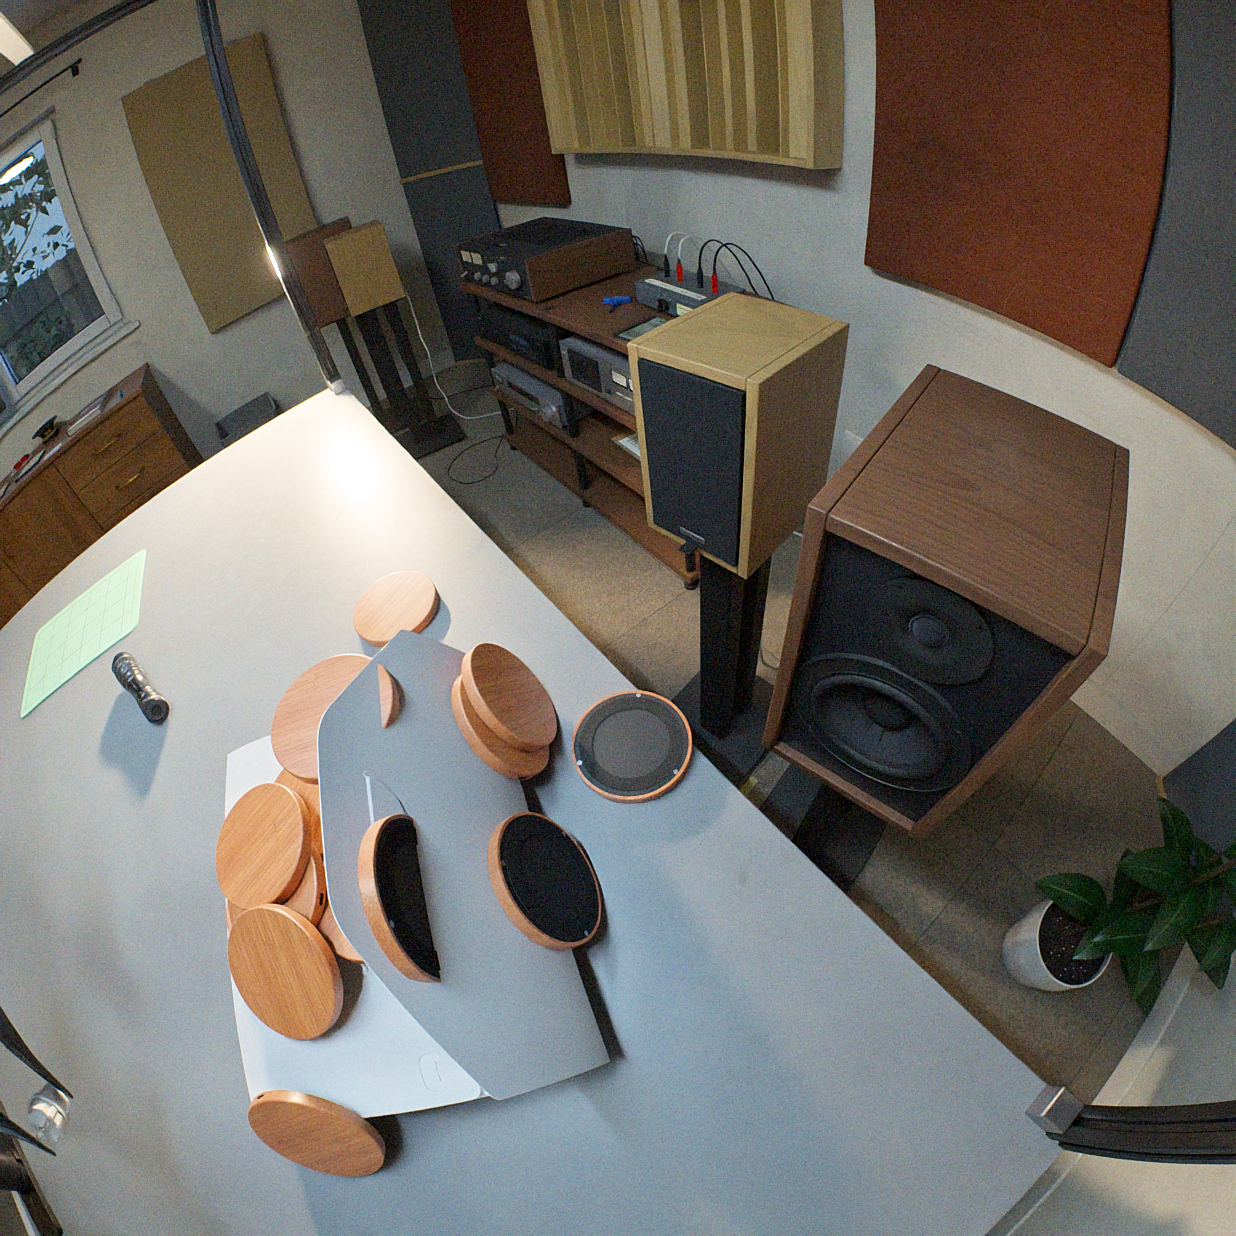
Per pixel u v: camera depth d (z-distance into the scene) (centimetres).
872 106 75.3
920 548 31.6
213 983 35.0
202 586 66.4
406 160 178.5
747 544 65.7
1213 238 39.6
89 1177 17.9
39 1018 29.0
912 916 96.3
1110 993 76.0
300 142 150.1
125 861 42.0
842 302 114.8
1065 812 102.6
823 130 81.6
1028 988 82.2
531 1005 27.9
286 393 218.3
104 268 132.8
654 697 47.8
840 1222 22.3
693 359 52.6
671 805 42.9
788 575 153.5
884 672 41.5
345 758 30.3
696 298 107.1
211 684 55.3
